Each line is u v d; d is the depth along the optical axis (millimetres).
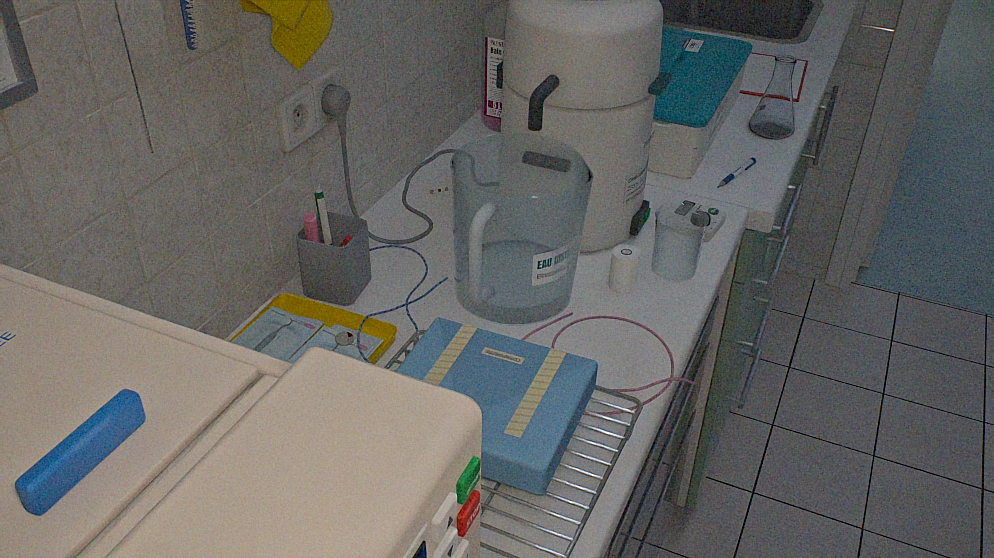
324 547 329
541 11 1192
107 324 453
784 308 2703
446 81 1611
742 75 1786
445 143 1659
